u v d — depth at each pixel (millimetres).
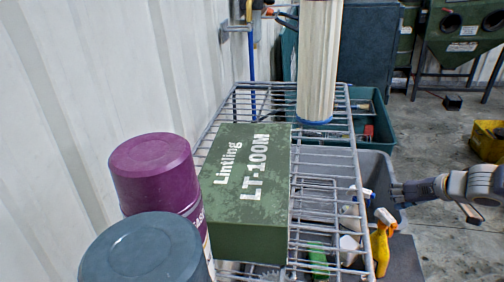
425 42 3911
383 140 2077
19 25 272
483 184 654
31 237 307
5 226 283
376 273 1120
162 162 229
